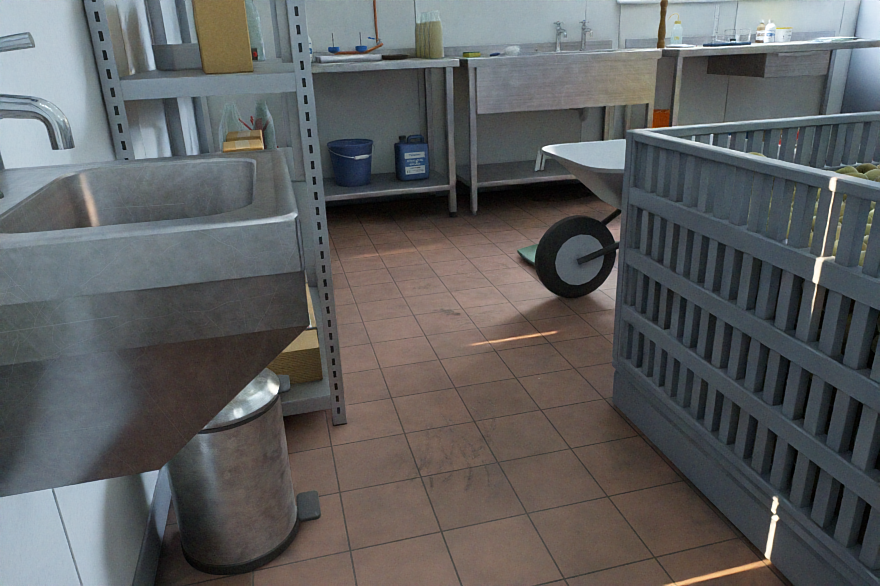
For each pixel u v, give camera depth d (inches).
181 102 108.07
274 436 51.96
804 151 68.75
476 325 96.64
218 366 23.10
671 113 159.75
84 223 31.83
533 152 179.38
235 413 48.55
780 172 45.16
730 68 172.19
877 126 70.00
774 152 67.87
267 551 53.53
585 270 103.09
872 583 41.85
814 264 43.25
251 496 51.15
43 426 22.76
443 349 89.57
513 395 77.44
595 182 97.20
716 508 57.97
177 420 24.16
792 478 50.60
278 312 22.55
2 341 20.61
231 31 60.79
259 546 52.89
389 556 53.98
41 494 33.47
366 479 63.58
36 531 32.33
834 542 44.62
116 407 23.06
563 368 83.25
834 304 42.48
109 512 44.00
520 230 142.93
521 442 68.44
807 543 47.02
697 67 182.99
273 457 52.13
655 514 57.53
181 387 23.25
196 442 48.27
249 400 49.62
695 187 55.70
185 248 20.97
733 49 156.05
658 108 184.26
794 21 185.64
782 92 192.45
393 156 170.10
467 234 141.50
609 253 103.22
